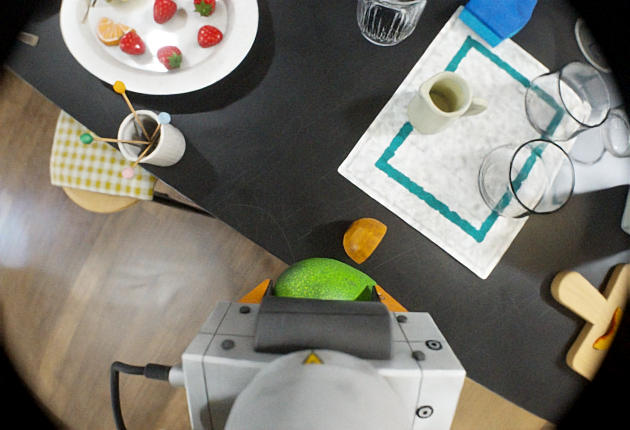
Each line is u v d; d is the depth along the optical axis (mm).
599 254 344
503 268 354
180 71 374
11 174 1419
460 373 117
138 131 356
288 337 129
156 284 1341
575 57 349
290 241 374
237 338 138
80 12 386
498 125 354
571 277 330
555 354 346
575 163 349
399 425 88
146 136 348
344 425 78
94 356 1363
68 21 381
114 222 1362
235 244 1316
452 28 359
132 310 1349
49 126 1401
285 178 376
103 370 1359
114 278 1358
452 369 118
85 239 1373
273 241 376
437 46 361
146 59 386
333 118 373
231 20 369
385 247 366
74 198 685
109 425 1355
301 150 375
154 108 391
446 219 357
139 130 356
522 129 351
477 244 354
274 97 379
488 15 328
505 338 352
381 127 365
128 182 662
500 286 354
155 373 135
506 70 354
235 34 362
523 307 351
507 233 351
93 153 673
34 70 409
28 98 1418
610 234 343
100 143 672
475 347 355
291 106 377
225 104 383
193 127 386
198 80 362
